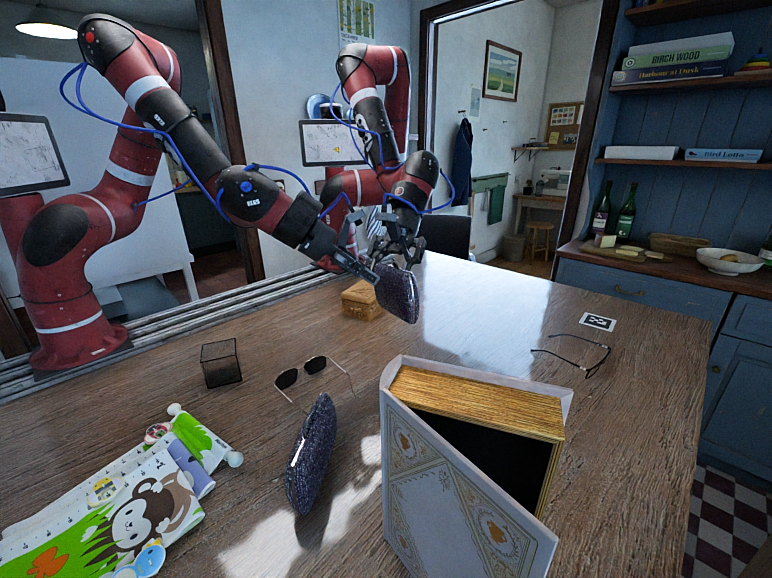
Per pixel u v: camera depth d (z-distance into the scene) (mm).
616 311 1075
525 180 4313
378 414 688
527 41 3450
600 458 580
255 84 1722
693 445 598
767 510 1309
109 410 708
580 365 822
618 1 1526
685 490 521
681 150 1531
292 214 613
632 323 1003
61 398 743
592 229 1811
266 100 1784
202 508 513
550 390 359
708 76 1225
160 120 647
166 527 475
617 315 1050
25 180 709
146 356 891
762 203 1397
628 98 1610
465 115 2951
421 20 2234
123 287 2982
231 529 484
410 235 778
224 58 1577
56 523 477
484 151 3437
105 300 2461
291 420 677
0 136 658
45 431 655
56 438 639
